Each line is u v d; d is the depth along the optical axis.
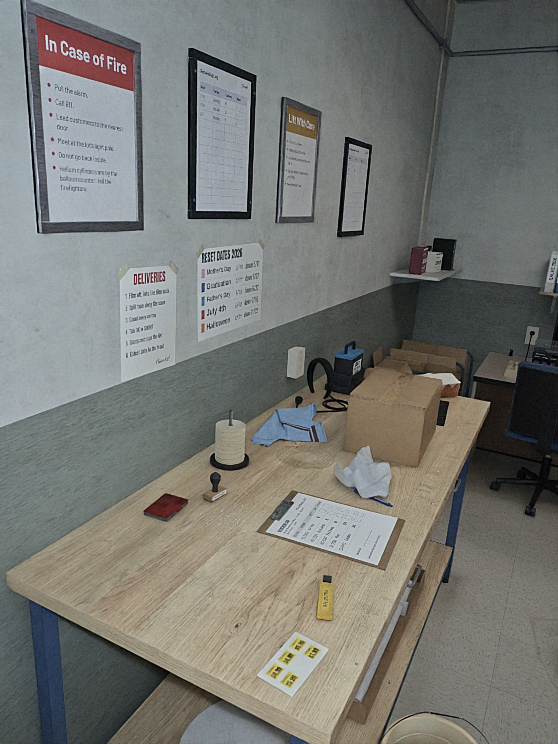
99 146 1.179
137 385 1.446
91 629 1.077
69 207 1.139
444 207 3.818
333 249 2.459
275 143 1.843
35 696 1.325
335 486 1.602
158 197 1.385
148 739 1.577
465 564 2.765
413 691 2.023
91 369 1.290
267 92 1.741
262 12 1.636
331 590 1.158
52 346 1.177
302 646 1.017
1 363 1.075
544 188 3.516
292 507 1.473
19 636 1.245
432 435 1.979
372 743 1.603
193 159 1.457
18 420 1.135
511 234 3.666
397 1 2.592
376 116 2.626
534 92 3.417
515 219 3.634
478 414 2.231
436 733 1.628
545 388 3.028
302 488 1.580
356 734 1.627
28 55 0.993
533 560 2.827
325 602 1.122
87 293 1.236
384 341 3.477
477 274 3.824
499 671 2.133
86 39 1.101
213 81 1.479
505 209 3.647
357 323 2.943
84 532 1.321
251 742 1.529
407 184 3.289
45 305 1.142
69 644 1.398
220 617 1.079
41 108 1.034
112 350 1.340
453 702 1.987
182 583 1.167
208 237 1.605
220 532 1.352
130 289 1.354
